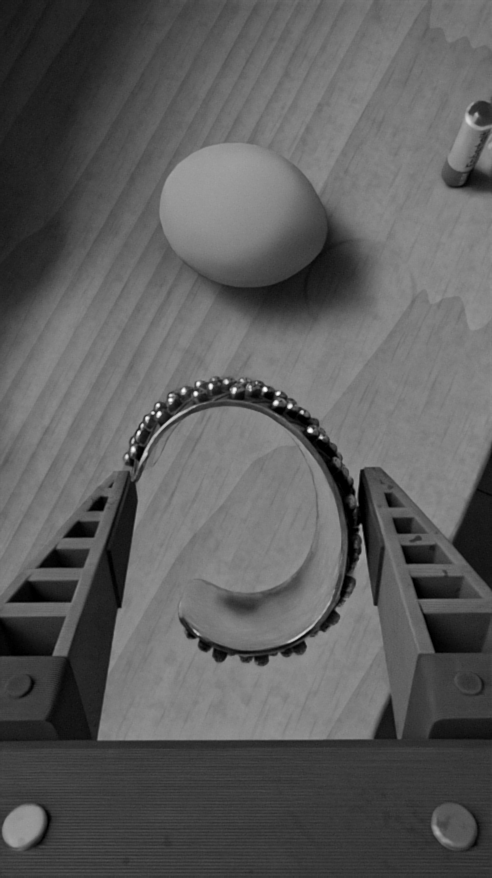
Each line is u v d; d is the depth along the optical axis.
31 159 0.367
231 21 0.374
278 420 0.155
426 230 0.347
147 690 0.317
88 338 0.348
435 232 0.346
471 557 1.112
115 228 0.357
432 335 0.337
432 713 0.109
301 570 0.201
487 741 0.099
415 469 0.327
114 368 0.344
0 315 0.353
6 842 0.087
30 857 0.086
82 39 0.378
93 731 0.134
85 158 0.365
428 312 0.339
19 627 0.130
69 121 0.370
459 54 0.362
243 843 0.087
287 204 0.292
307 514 0.326
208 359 0.342
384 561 0.147
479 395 0.331
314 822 0.089
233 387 0.155
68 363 0.346
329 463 0.157
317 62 0.367
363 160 0.355
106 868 0.085
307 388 0.337
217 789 0.092
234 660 0.317
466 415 0.330
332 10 0.371
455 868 0.084
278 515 0.327
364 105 0.361
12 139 0.370
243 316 0.345
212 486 0.331
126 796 0.092
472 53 0.362
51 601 0.141
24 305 0.353
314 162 0.357
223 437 0.335
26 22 0.382
